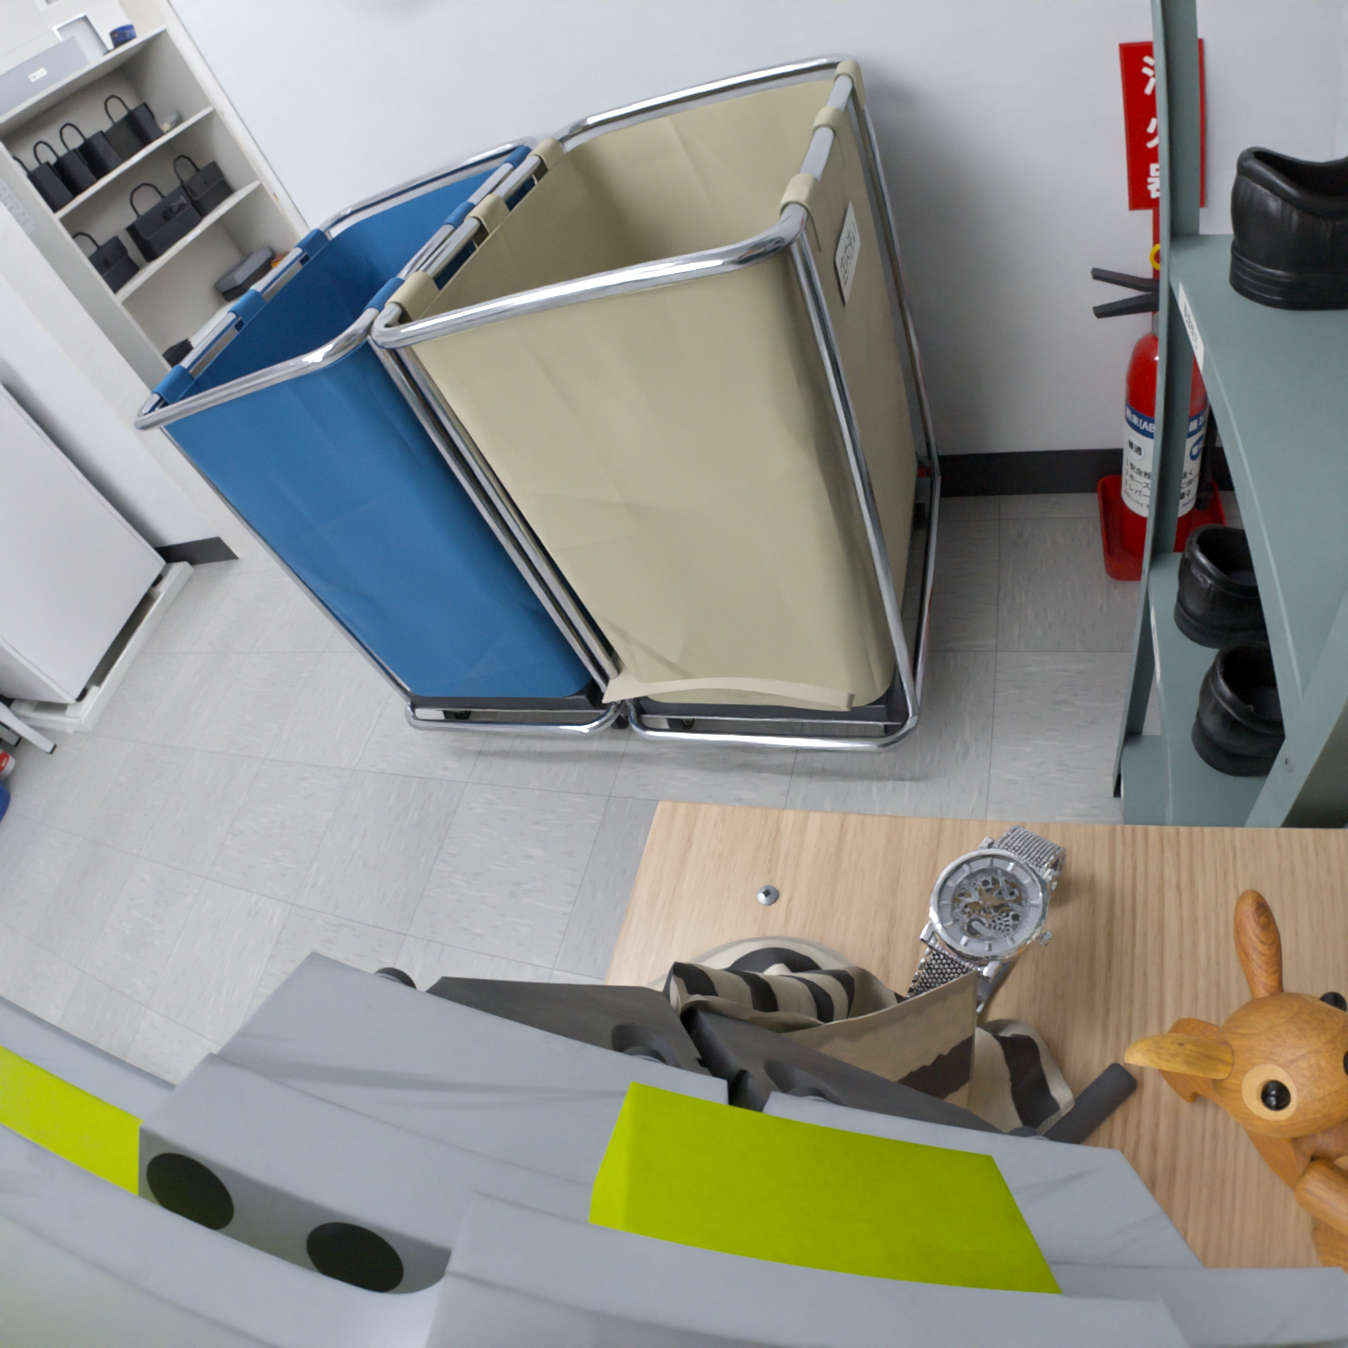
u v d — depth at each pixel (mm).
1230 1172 210
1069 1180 69
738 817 359
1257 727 554
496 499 1016
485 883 1397
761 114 1032
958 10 873
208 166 2689
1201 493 1229
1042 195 1054
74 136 2292
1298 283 415
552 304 696
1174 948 261
